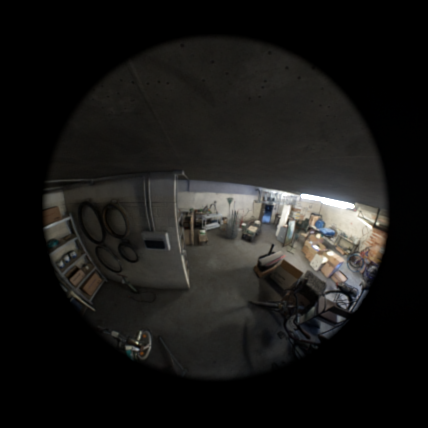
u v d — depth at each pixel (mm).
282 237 3003
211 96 72
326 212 2977
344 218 1649
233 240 3286
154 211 814
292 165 287
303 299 505
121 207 642
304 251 2135
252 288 1341
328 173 199
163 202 820
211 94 68
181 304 957
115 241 726
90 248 560
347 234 1335
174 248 990
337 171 144
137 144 182
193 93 64
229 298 1162
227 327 628
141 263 915
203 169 678
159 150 265
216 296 1205
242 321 706
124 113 59
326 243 2264
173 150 284
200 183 1909
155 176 729
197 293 1236
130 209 723
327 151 99
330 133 52
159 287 1132
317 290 417
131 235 789
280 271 1342
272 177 661
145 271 966
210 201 4478
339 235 1672
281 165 330
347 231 1367
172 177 781
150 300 845
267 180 884
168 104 77
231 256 2405
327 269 984
